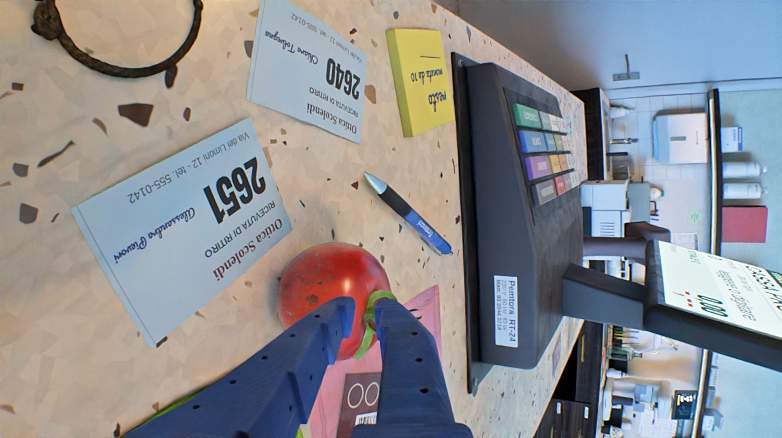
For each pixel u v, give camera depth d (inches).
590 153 74.84
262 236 7.87
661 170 86.86
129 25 5.67
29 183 4.61
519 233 15.35
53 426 4.68
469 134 15.98
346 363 9.96
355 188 10.38
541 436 85.79
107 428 5.31
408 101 11.87
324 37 9.22
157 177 6.07
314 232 9.16
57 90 4.87
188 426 2.87
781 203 74.11
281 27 8.22
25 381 4.45
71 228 5.07
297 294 7.17
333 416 9.52
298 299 7.12
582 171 43.18
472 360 16.28
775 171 74.16
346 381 9.86
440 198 14.29
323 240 9.40
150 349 5.99
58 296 4.90
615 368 93.83
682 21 80.38
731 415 82.53
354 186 10.35
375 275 7.66
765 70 72.72
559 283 18.74
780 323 12.40
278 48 8.18
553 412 83.87
